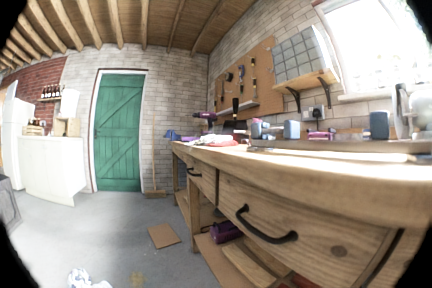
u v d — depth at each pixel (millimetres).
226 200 343
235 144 571
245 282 374
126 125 1790
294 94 782
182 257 720
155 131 1876
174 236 959
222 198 365
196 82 2175
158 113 1896
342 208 75
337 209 79
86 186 1298
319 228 113
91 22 778
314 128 655
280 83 694
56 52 812
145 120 1806
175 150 1341
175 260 675
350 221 77
